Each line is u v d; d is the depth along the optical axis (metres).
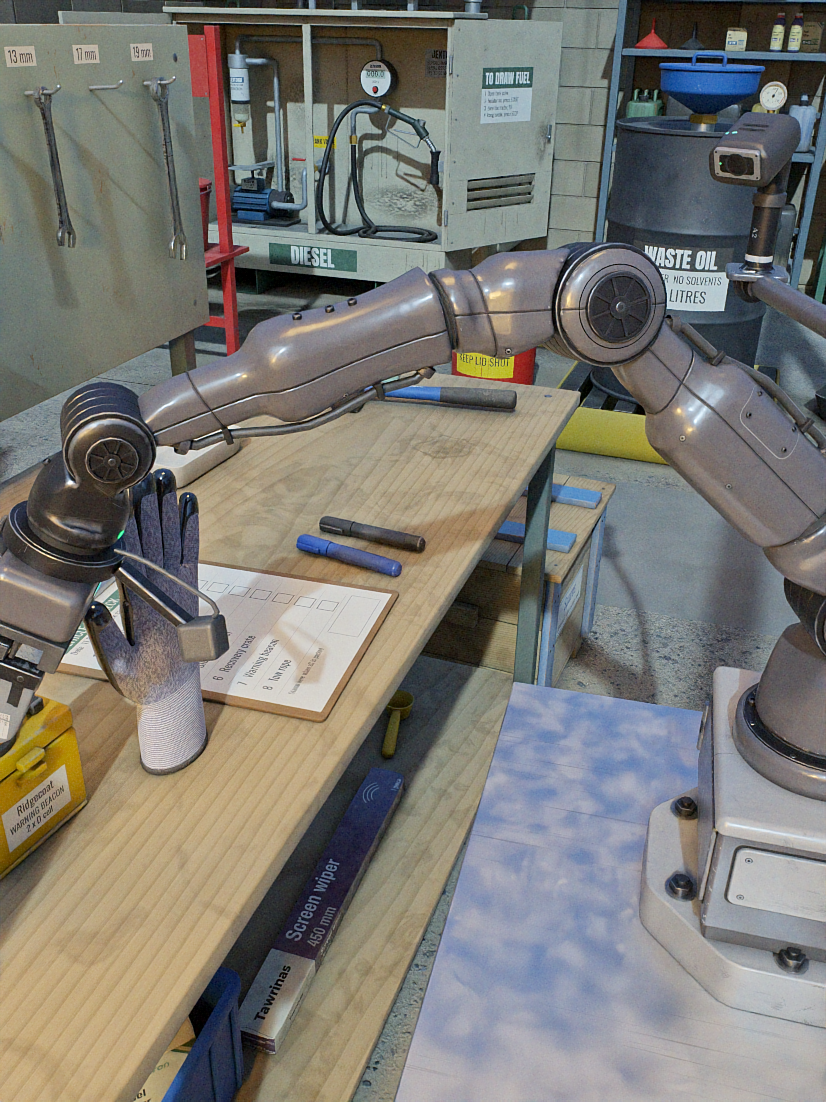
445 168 4.784
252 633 0.972
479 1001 0.786
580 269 0.576
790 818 0.722
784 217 5.313
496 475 1.332
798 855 0.720
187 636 0.598
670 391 0.625
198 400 0.561
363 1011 1.251
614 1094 0.720
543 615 1.944
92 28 1.225
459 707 1.807
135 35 1.304
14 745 0.683
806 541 0.674
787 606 2.614
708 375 0.628
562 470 3.381
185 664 0.781
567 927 0.852
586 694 1.148
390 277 5.117
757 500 0.651
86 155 1.255
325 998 1.266
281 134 5.479
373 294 0.576
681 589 2.683
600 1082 0.728
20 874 0.701
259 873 0.706
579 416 3.457
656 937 0.840
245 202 5.475
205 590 1.043
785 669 0.761
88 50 1.224
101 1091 0.561
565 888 0.890
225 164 3.746
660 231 3.197
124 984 0.623
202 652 0.599
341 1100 1.147
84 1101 0.556
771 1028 0.769
